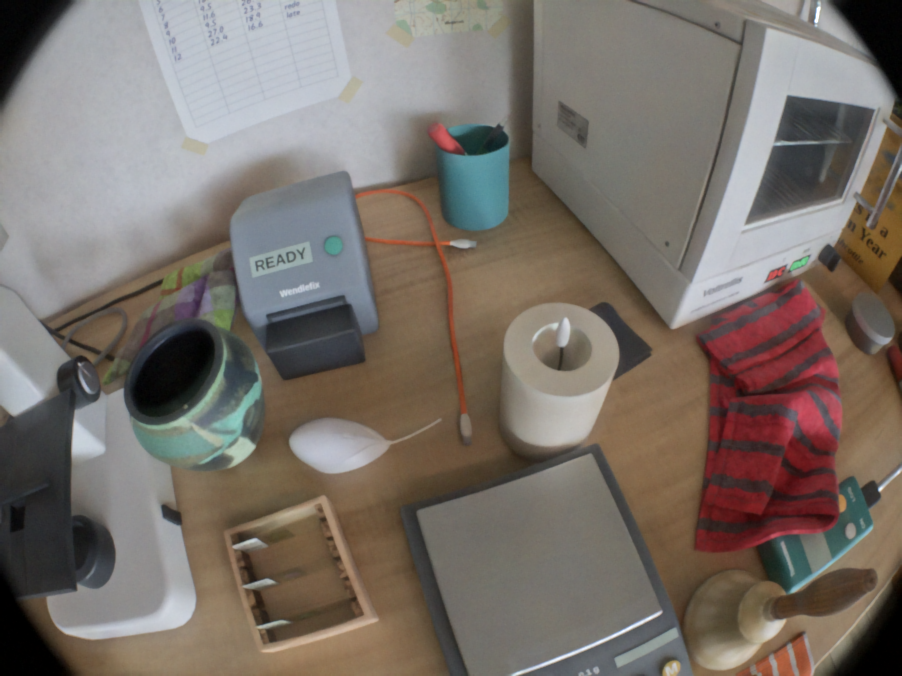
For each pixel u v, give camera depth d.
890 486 0.264
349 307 0.382
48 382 0.247
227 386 0.283
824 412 0.301
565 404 0.264
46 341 0.257
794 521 0.244
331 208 0.370
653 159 0.334
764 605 0.191
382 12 0.411
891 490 0.261
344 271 0.373
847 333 0.383
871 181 0.361
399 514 0.319
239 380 0.292
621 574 0.246
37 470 0.198
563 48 0.384
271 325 0.376
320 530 0.309
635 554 0.253
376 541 0.307
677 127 0.289
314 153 0.524
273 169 0.518
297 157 0.519
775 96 0.210
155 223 0.497
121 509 0.274
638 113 0.326
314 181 0.411
